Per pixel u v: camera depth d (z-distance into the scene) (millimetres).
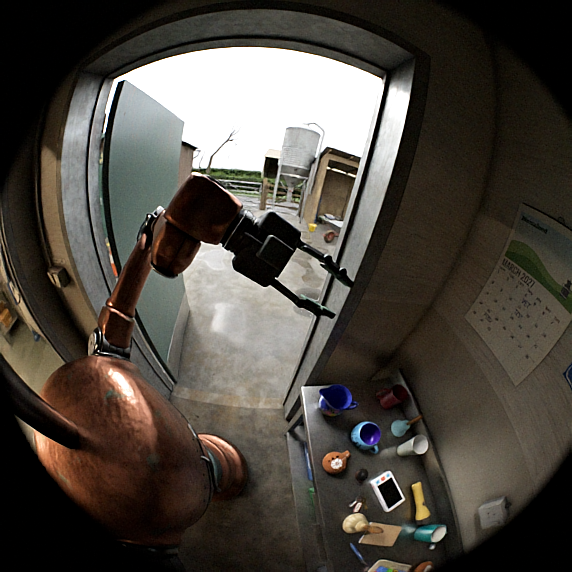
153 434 137
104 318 236
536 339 163
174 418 221
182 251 186
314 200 5694
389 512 199
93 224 345
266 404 1271
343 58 226
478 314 376
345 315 545
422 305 582
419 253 448
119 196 446
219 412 1097
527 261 213
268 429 1087
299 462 779
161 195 899
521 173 175
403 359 690
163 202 959
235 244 214
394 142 295
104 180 327
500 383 241
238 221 204
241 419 1104
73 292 334
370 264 450
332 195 7385
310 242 4840
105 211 396
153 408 178
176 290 1435
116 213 455
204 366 1403
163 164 794
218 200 186
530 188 161
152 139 545
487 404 255
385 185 345
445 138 258
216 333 1762
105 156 274
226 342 1705
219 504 462
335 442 457
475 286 403
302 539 271
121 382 166
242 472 647
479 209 372
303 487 623
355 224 488
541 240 160
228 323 1925
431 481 264
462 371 391
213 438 787
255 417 1149
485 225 357
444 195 351
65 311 358
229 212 197
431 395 485
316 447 435
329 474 352
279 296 2563
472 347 379
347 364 733
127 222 561
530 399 121
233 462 681
